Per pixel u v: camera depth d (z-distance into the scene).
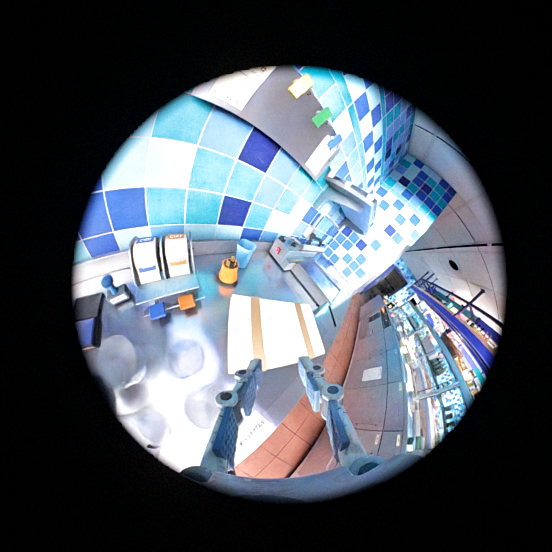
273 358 0.220
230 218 0.305
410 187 0.425
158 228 0.151
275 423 0.132
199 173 0.134
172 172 0.087
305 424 0.597
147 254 0.107
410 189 0.433
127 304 0.090
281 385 0.208
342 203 0.402
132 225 0.083
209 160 0.123
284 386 0.210
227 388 0.148
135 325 0.090
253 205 0.319
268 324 0.274
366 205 0.310
